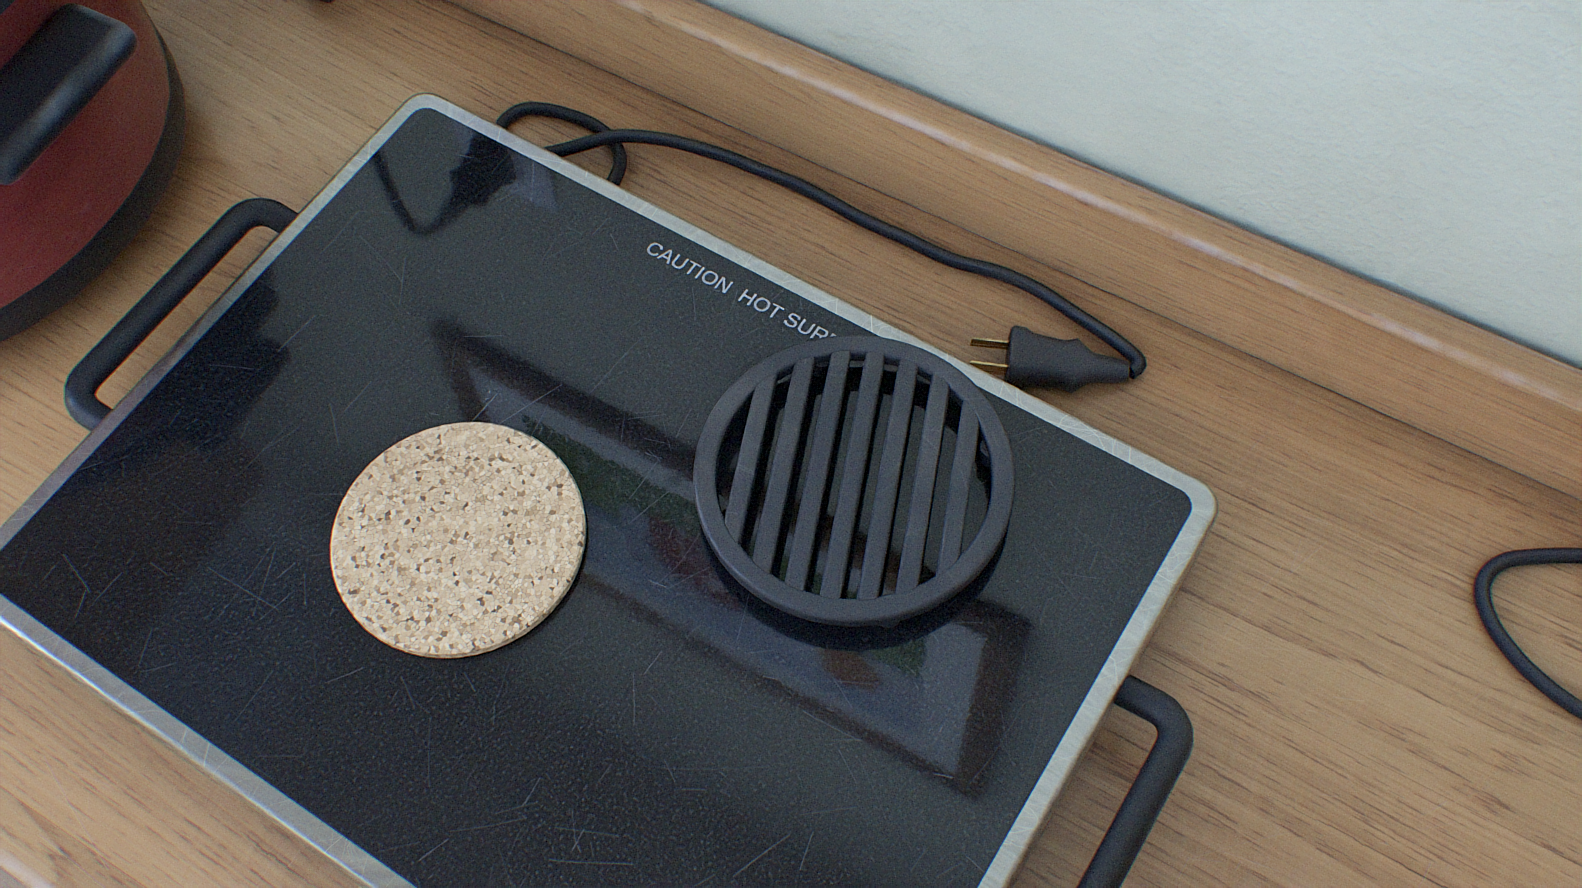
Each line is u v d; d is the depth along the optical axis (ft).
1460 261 2.013
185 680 1.957
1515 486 2.154
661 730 1.897
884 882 1.797
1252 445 2.203
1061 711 1.886
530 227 2.274
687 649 1.946
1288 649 2.055
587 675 1.936
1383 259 2.084
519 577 1.982
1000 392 2.106
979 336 2.311
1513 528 2.124
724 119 2.510
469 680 1.940
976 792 1.843
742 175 2.477
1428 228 1.998
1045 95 2.184
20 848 2.003
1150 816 1.834
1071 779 1.918
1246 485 2.174
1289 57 1.900
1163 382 2.259
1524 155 1.828
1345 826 1.941
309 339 2.197
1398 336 2.066
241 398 2.155
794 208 2.441
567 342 2.175
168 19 2.698
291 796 1.878
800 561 1.941
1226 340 2.268
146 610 2.006
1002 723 1.882
